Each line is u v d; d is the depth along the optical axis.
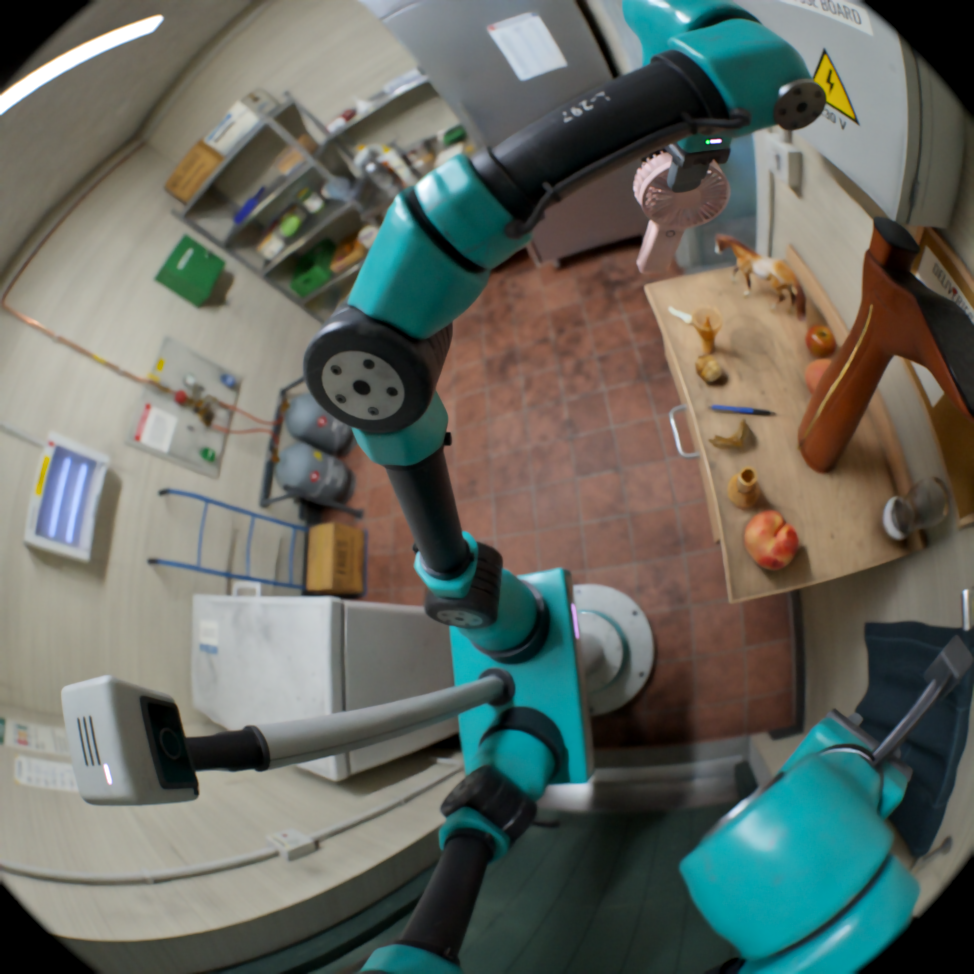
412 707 0.501
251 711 1.078
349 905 0.436
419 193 0.190
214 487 1.769
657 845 0.679
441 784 1.062
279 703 1.020
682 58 0.093
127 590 1.214
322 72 1.161
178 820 0.495
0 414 0.682
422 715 0.505
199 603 1.434
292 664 1.035
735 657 1.160
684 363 0.678
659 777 1.124
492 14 0.654
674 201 0.306
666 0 0.069
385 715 0.449
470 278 0.228
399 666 1.228
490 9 0.630
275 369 2.274
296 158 1.517
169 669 1.292
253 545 1.932
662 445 1.553
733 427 0.601
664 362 1.644
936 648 0.209
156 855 0.318
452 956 0.170
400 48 1.101
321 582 1.910
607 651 1.289
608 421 1.704
